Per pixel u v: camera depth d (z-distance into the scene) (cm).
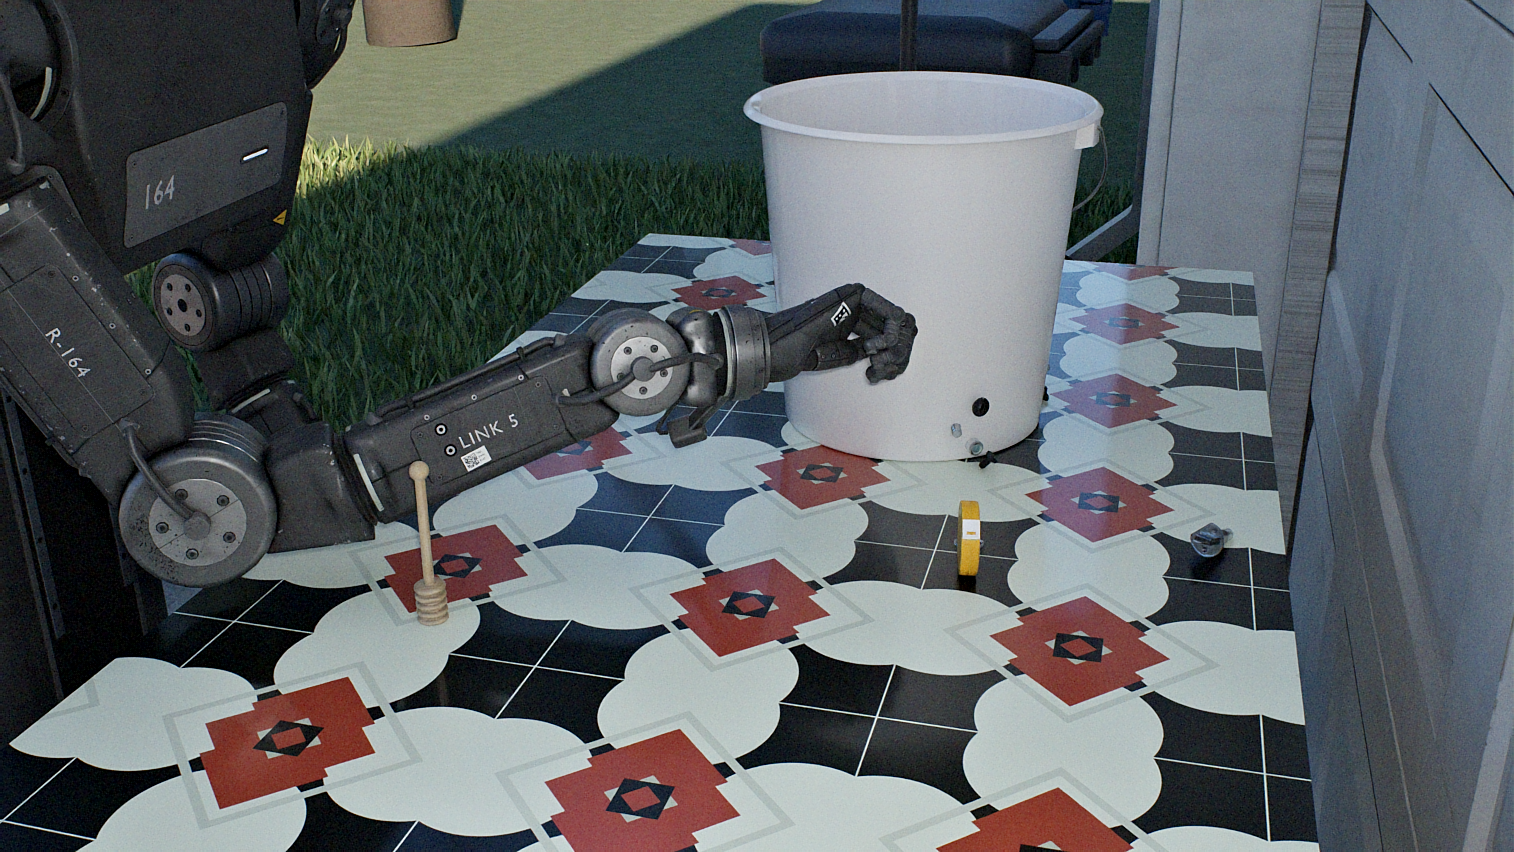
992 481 112.5
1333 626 156.7
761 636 92.0
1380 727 121.6
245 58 105.9
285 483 92.6
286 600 97.2
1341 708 145.8
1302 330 199.7
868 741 81.6
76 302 85.8
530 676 88.2
